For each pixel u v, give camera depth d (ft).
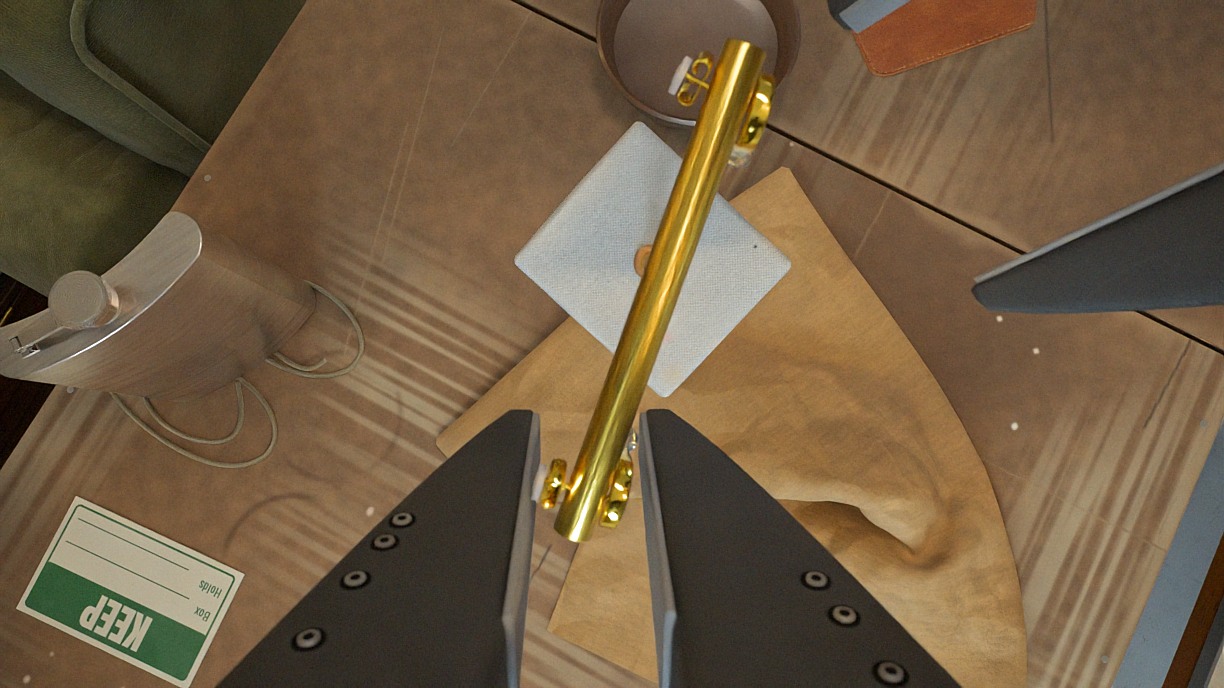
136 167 1.992
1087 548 1.407
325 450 1.438
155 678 1.376
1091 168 1.520
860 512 1.366
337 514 1.420
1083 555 1.405
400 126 1.537
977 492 1.369
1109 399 1.449
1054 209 1.507
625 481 0.401
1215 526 2.751
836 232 1.501
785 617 0.311
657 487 0.408
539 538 1.412
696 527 0.368
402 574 0.332
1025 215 1.505
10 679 1.376
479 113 1.541
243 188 1.518
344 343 1.469
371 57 1.560
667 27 1.551
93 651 1.383
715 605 0.318
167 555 1.404
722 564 0.342
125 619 1.387
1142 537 1.409
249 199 1.514
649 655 1.360
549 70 1.555
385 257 1.495
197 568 1.401
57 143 1.979
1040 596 1.394
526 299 1.482
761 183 1.479
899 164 1.522
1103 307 0.409
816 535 1.355
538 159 1.526
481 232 1.503
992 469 1.429
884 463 1.296
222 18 1.803
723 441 1.319
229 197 1.515
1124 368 1.458
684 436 0.452
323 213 1.510
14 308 3.057
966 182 1.516
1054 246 0.420
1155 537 1.409
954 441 1.407
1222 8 1.572
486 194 1.515
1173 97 1.543
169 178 2.046
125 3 1.561
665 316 0.381
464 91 1.548
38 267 1.975
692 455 0.432
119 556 1.404
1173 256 0.390
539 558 1.406
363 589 0.323
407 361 1.464
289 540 1.413
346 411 1.449
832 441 1.306
